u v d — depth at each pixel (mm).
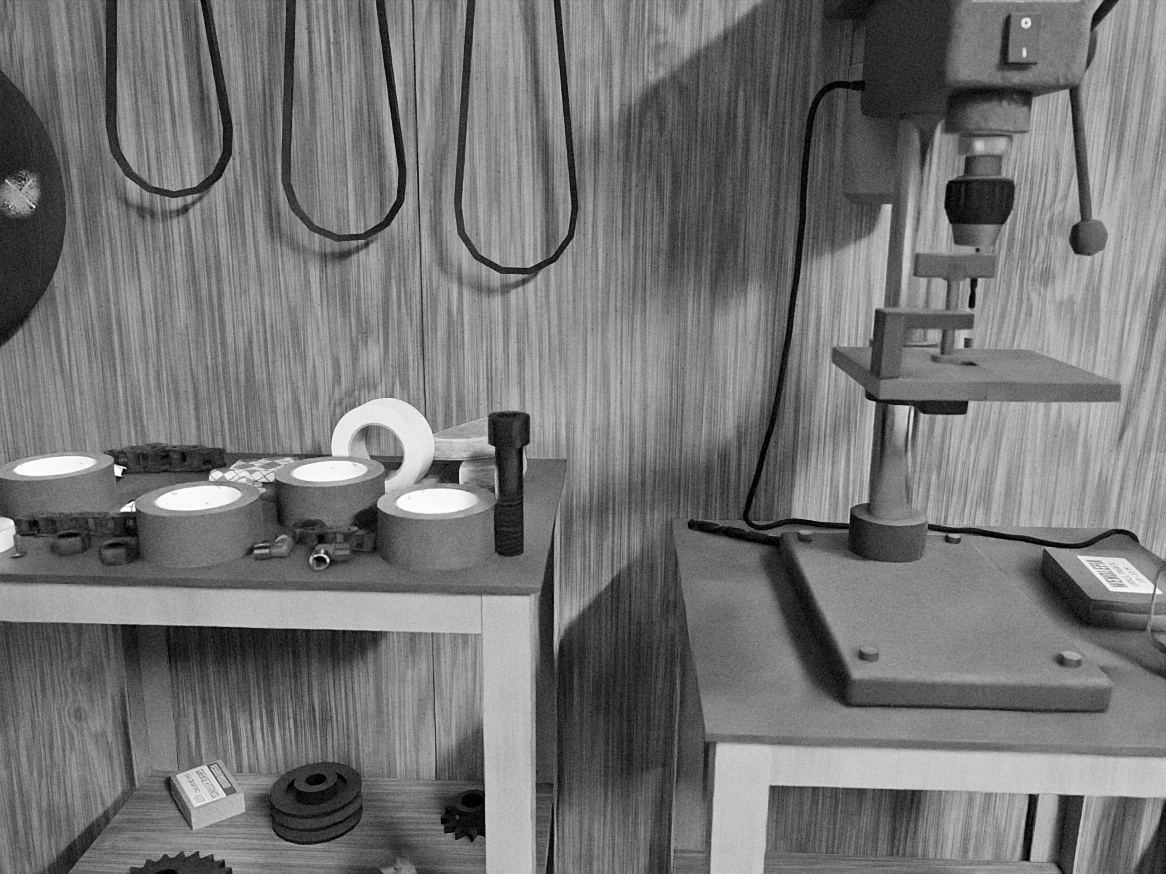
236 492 962
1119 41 1133
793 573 1052
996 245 1195
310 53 1178
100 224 1239
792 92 1163
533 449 1284
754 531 1202
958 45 744
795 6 1140
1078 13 734
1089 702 798
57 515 966
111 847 1239
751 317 1230
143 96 1199
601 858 1429
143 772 1383
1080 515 1272
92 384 1291
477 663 1363
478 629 880
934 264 764
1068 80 747
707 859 834
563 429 1276
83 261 1252
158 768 1407
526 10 1155
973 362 860
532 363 1257
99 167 1222
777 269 1214
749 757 786
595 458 1283
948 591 972
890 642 859
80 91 1201
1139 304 1204
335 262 1237
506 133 1190
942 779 784
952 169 1176
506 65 1171
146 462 1241
